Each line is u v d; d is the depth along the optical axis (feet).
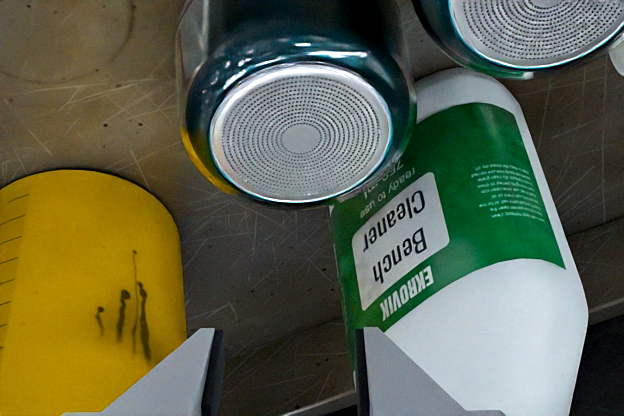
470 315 1.295
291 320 1.958
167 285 1.601
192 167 1.683
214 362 0.777
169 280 1.616
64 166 1.659
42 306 1.450
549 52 1.273
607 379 1.780
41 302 1.455
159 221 1.681
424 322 1.334
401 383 0.719
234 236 1.797
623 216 1.844
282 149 1.343
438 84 1.557
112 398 1.366
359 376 0.757
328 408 1.872
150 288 1.555
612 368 1.789
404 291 1.383
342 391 1.856
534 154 1.507
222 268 1.848
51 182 1.634
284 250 1.830
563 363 1.278
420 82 1.584
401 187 1.485
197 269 1.844
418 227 1.420
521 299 1.282
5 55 1.509
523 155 1.464
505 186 1.395
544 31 1.251
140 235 1.614
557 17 1.239
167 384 0.721
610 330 1.836
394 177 1.508
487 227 1.350
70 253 1.525
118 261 1.546
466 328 1.293
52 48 1.508
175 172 1.687
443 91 1.543
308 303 1.930
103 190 1.638
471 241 1.347
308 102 1.295
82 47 1.511
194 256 1.822
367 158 1.365
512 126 1.502
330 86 1.281
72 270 1.502
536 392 1.245
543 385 1.251
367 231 1.505
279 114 1.309
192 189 1.715
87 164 1.661
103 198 1.625
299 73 1.264
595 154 1.737
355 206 1.557
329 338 1.941
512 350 1.262
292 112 1.303
